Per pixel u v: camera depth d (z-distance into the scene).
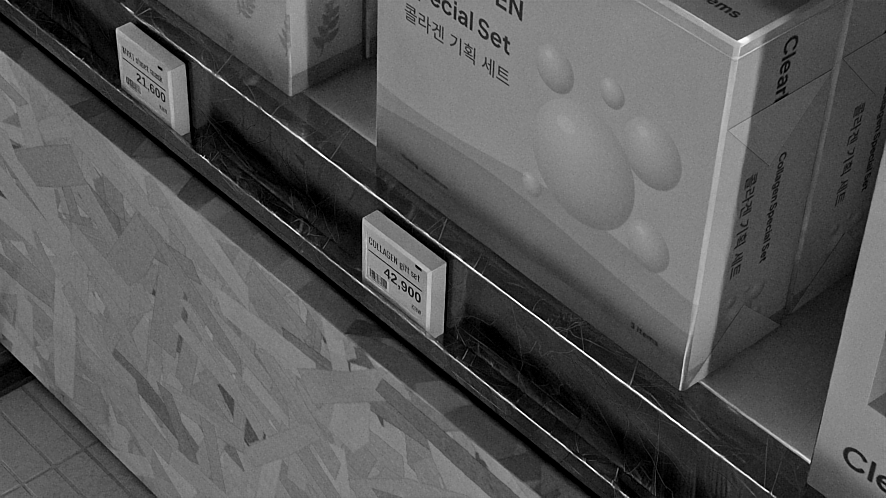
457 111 0.787
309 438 0.960
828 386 0.685
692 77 0.665
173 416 1.085
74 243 1.086
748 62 0.652
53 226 1.099
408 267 0.822
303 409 0.951
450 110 0.790
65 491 1.282
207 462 1.076
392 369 0.867
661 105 0.685
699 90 0.666
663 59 0.673
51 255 1.121
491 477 0.836
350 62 0.910
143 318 1.056
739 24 0.650
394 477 0.907
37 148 1.066
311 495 0.988
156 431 1.115
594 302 0.771
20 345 1.231
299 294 0.903
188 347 1.026
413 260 0.816
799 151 0.713
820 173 0.739
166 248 0.992
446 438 0.851
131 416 1.135
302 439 0.967
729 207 0.698
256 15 0.883
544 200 0.767
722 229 0.703
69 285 1.120
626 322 0.760
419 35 0.784
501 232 0.801
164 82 0.923
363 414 0.903
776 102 0.680
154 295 1.031
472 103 0.776
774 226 0.731
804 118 0.702
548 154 0.751
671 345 0.743
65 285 1.125
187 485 1.115
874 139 0.757
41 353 1.207
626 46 0.686
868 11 0.697
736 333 0.757
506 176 0.780
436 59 0.782
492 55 0.751
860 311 0.653
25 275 1.168
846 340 0.665
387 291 0.845
